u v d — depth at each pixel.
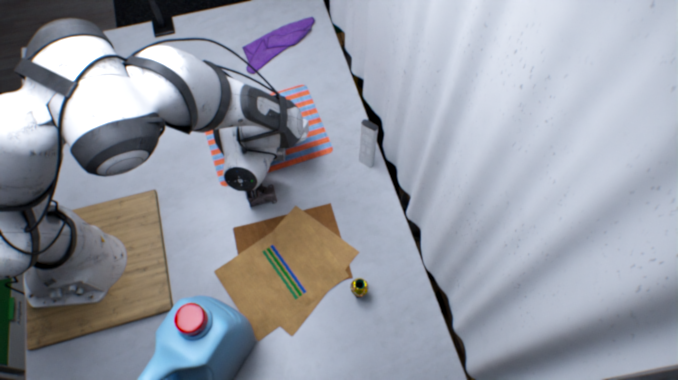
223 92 0.789
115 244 1.136
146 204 1.217
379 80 1.229
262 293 1.134
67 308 1.105
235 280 1.148
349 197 1.245
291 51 1.453
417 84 0.931
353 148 1.307
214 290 1.141
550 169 0.574
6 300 1.737
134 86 0.669
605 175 0.473
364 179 1.267
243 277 1.151
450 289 1.093
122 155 0.633
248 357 1.076
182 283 1.148
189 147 1.310
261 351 1.082
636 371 0.509
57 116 0.631
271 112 0.906
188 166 1.284
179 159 1.294
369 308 1.122
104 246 1.078
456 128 0.819
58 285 1.052
